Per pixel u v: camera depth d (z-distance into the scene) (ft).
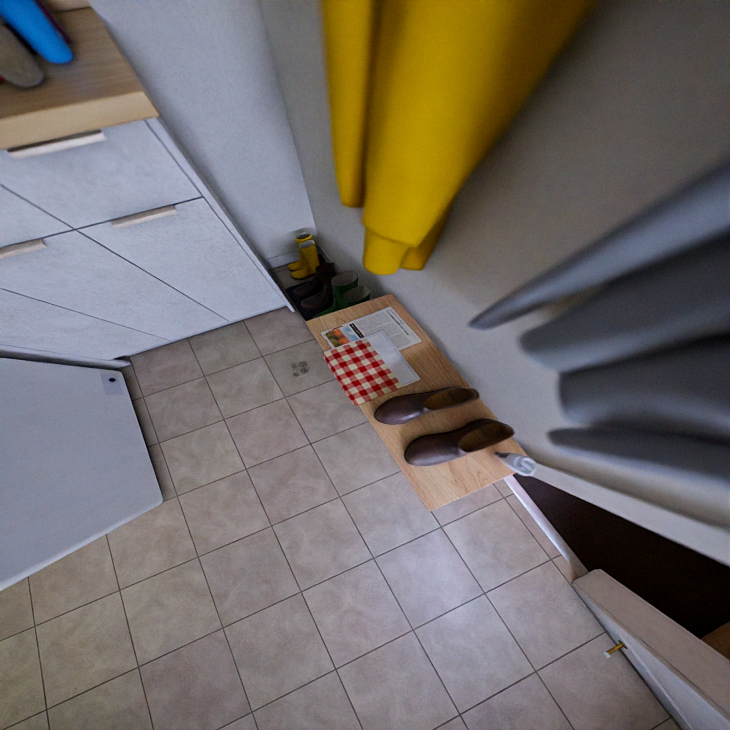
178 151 1.400
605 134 0.622
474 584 2.748
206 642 2.595
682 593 2.707
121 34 1.549
